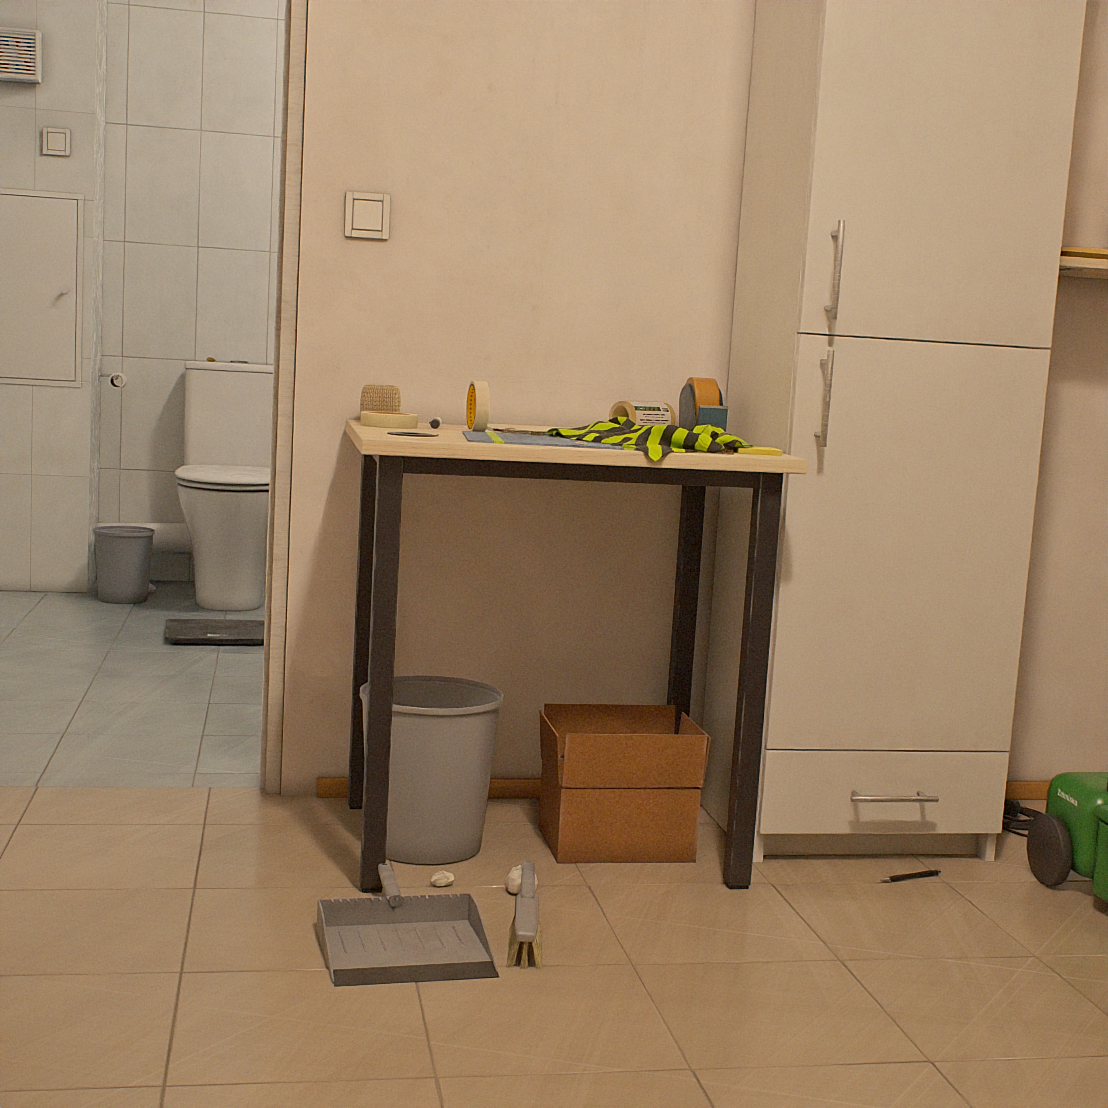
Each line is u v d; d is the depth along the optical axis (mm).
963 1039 2071
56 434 5022
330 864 2614
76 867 2527
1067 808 2692
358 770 2913
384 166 2845
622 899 2527
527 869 2433
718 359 3016
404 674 2993
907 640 2723
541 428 2829
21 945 2199
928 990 2228
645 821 2704
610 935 2367
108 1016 1989
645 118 2920
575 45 2876
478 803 2673
